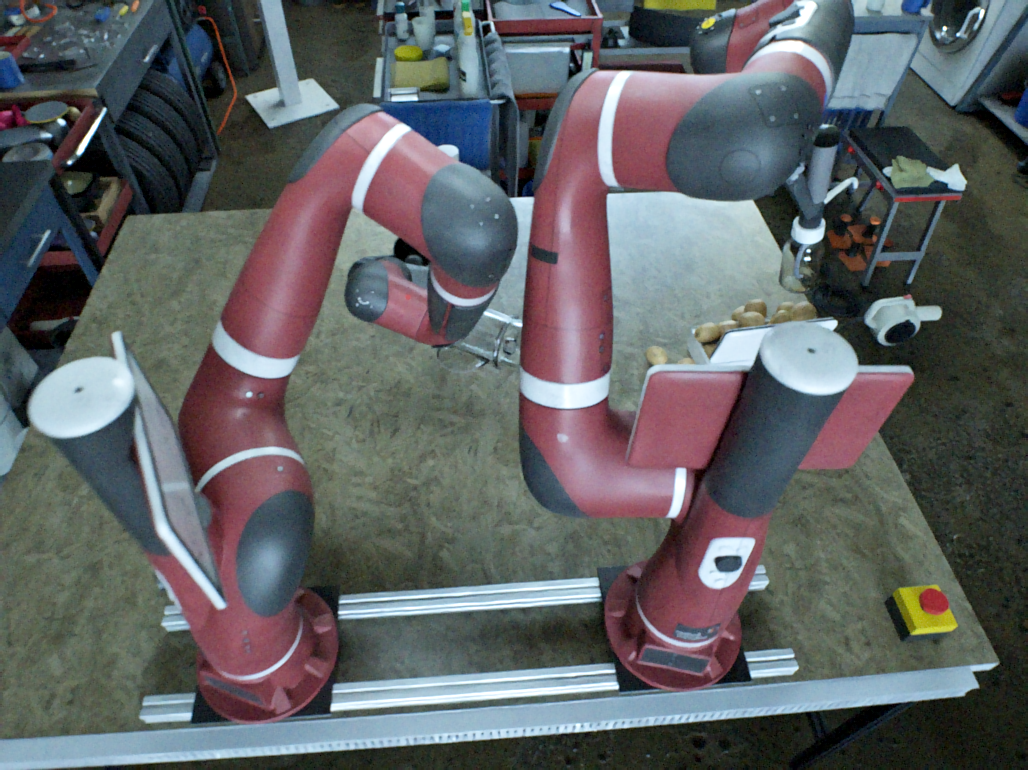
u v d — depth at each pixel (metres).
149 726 0.980
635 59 4.300
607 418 0.798
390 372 1.430
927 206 3.275
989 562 2.062
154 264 1.660
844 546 1.170
